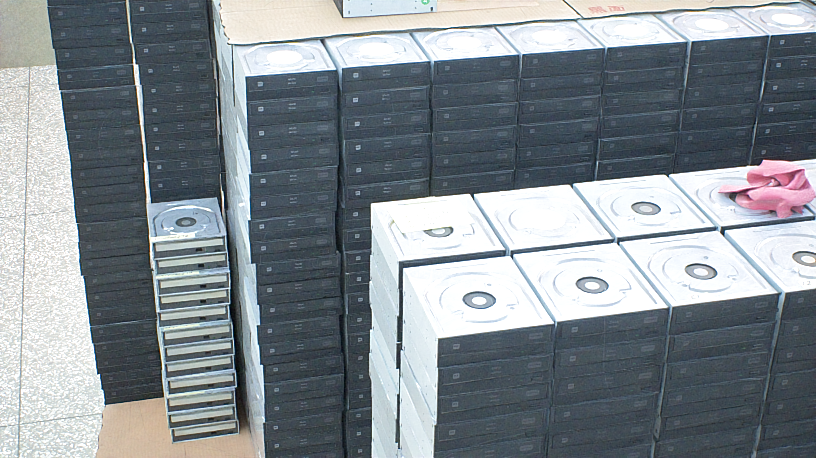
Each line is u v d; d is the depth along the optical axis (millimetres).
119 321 2700
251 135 1994
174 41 2432
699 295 1554
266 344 2192
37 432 2710
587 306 1532
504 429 1551
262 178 2032
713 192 1806
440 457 1545
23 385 2860
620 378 1561
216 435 2694
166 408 2648
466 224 1710
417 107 2045
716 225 1728
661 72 2130
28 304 3164
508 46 2081
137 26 2401
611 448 1613
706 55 2136
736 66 2162
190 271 2485
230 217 2588
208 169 2578
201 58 2461
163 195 2580
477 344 1478
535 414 1552
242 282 2443
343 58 2025
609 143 2170
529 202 1773
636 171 2210
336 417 2302
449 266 1610
